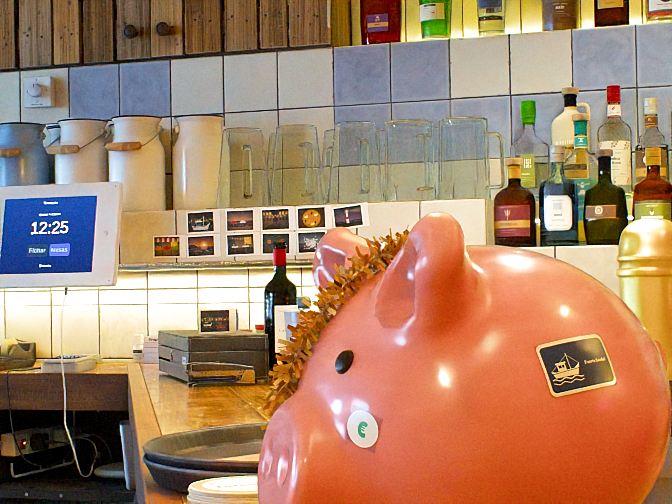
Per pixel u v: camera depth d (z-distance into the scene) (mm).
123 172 3393
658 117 3259
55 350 3924
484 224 3080
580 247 3012
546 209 3052
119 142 3375
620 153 3200
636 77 3276
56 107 3767
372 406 752
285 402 809
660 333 1709
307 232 3211
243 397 2510
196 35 3625
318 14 3520
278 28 3555
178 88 3653
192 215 3304
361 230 3171
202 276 3785
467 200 3094
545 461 732
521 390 731
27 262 3338
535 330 747
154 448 1471
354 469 762
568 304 767
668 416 794
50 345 3930
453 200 3104
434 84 3432
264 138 3573
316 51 3532
